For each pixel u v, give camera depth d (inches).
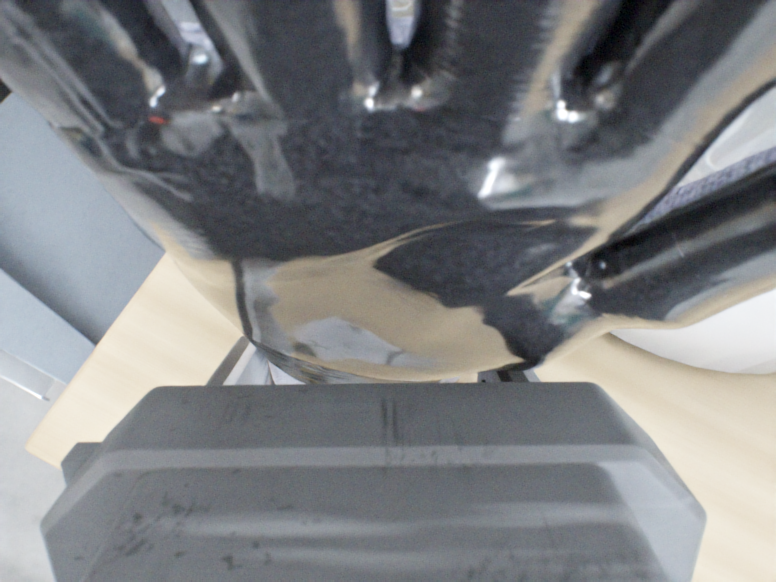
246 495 3.57
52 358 20.17
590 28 2.27
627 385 9.19
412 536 3.26
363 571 3.03
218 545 3.20
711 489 8.76
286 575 3.01
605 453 3.86
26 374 26.77
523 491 3.60
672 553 4.15
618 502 3.53
